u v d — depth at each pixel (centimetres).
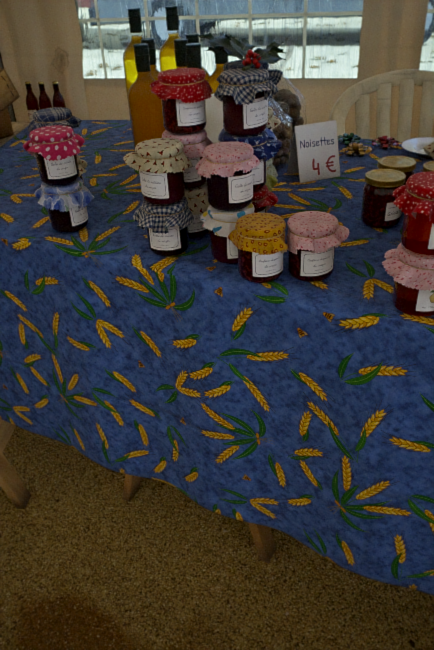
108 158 138.2
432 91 180.0
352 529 95.1
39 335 113.6
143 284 91.5
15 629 119.1
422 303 71.4
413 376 75.5
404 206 66.3
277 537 134.8
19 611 122.3
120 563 130.9
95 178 126.1
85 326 103.0
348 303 77.2
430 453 81.0
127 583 126.6
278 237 78.8
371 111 261.7
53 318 107.7
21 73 291.8
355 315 75.2
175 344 94.9
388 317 73.9
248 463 101.7
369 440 83.5
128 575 128.3
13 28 280.3
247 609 120.4
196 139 87.5
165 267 88.6
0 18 281.2
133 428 113.8
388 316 74.1
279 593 123.0
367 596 121.6
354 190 112.6
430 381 74.9
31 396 126.6
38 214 109.7
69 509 144.5
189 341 92.3
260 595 122.9
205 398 96.6
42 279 103.5
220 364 91.3
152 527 138.8
